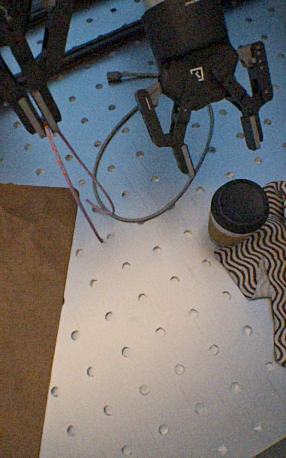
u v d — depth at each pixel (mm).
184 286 458
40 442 407
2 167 533
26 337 448
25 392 426
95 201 506
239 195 382
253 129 361
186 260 470
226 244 444
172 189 505
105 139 534
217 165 514
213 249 473
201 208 493
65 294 464
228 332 437
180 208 495
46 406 421
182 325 443
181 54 307
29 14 218
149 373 427
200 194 500
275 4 613
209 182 506
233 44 587
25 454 403
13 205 510
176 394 417
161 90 340
